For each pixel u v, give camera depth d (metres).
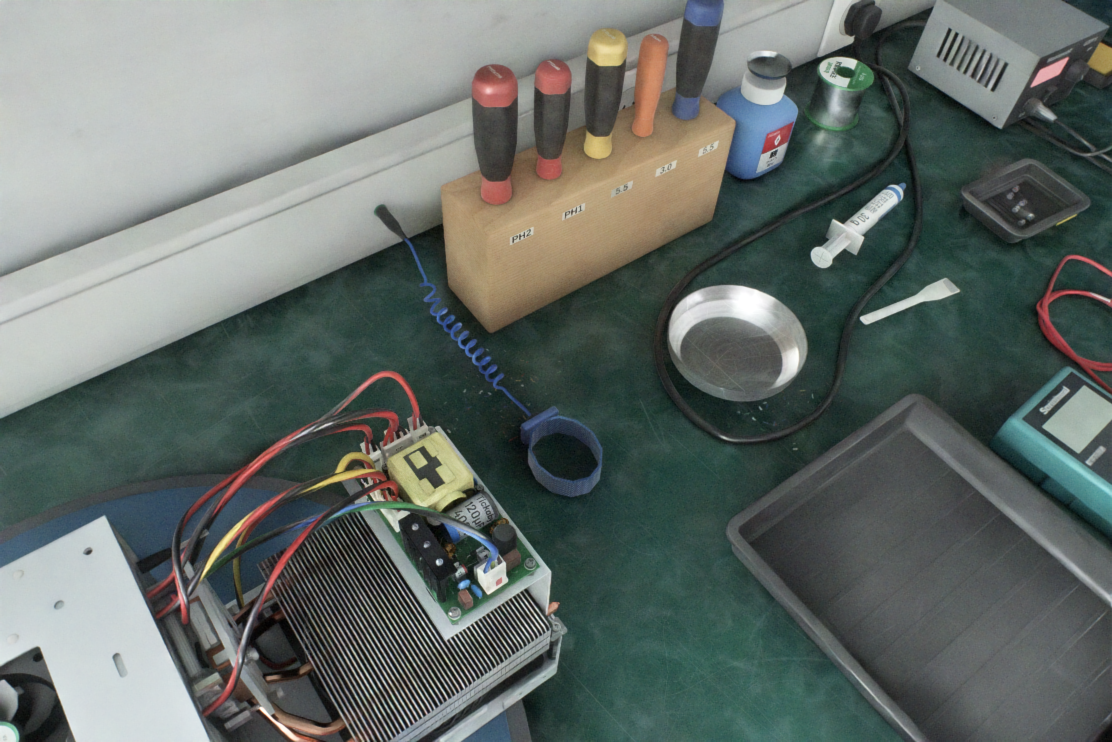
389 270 0.765
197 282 0.673
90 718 0.342
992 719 0.543
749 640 0.573
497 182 0.639
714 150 0.741
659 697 0.548
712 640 0.572
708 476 0.649
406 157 0.721
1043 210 0.845
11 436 0.645
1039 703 0.551
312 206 0.692
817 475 0.628
